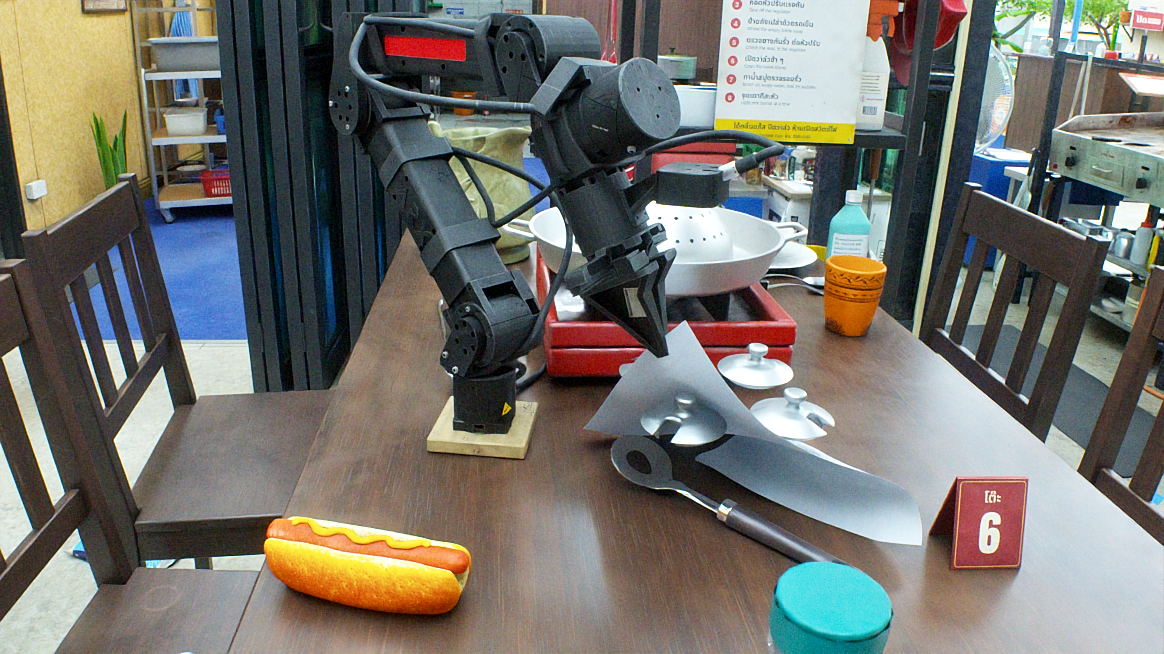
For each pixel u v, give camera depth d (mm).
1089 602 584
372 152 797
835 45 1575
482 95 9846
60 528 907
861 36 1573
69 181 4083
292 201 2285
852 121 1632
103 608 961
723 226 964
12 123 3534
